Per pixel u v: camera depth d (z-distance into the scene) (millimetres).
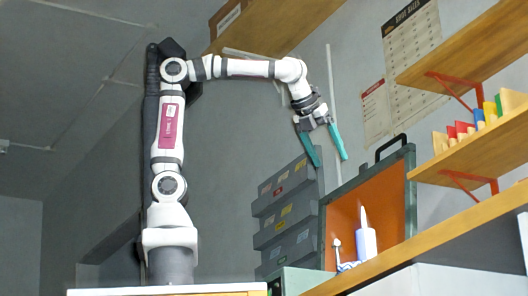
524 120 2395
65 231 6139
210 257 4266
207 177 4422
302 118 2370
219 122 4402
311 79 3738
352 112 3449
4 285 6336
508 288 2013
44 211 6616
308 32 3791
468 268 1976
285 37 3816
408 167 2874
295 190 3612
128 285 6770
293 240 3612
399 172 2989
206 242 4325
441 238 1812
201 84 4627
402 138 2957
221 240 4198
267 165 3940
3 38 4726
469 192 2677
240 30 3749
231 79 4362
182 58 2460
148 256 2166
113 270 6756
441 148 2666
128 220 5204
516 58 2734
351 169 3398
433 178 2711
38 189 6490
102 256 5722
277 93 3961
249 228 3991
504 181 2714
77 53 4895
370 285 2011
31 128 5645
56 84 5178
